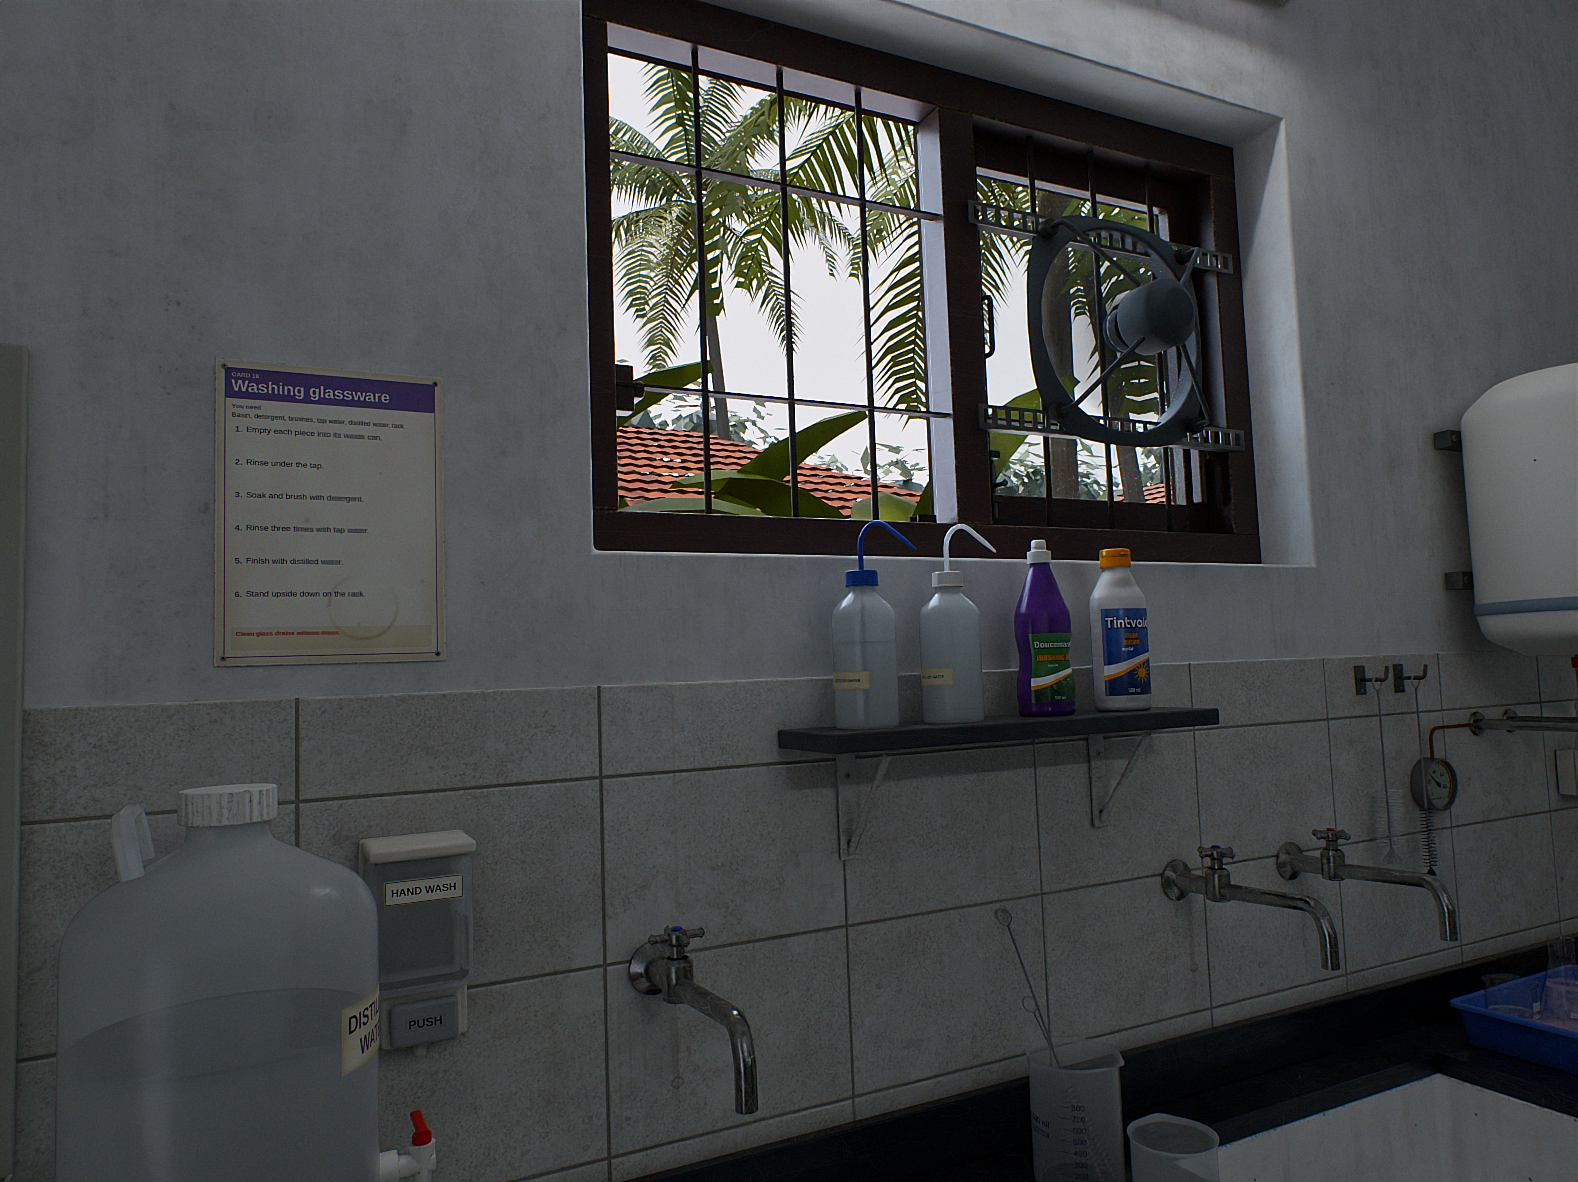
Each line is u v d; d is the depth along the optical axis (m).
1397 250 1.899
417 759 1.073
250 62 1.059
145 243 1.004
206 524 1.008
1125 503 1.759
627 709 1.177
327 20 1.096
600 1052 1.132
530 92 1.189
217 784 0.991
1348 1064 1.570
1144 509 1.778
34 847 0.924
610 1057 1.137
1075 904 1.440
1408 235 1.918
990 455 1.609
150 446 0.992
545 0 1.206
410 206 1.119
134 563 0.979
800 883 1.256
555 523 1.161
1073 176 1.767
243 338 1.036
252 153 1.053
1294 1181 1.440
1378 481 1.820
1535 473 1.692
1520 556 1.712
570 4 1.219
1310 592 1.717
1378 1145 1.523
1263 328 1.816
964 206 1.586
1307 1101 1.469
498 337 1.150
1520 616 1.714
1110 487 1.697
